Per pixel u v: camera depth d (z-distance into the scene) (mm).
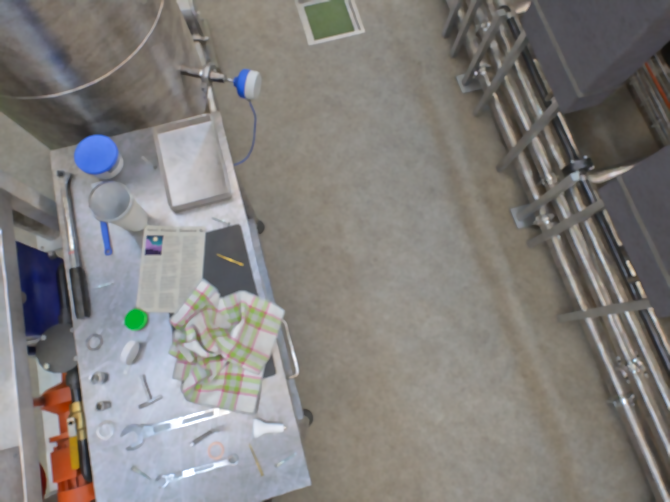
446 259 1995
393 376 1868
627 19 1196
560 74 1502
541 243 2014
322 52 2265
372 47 2273
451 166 2108
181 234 1086
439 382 1863
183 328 1010
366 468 1780
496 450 1798
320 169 2104
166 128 1140
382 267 1985
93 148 1080
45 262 1372
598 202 1491
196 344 966
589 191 1610
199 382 975
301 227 2032
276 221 2039
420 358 1887
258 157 2119
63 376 1468
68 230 1066
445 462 1786
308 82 2221
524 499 1754
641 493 1761
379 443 1803
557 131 1681
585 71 1389
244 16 2318
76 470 1328
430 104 2191
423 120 2169
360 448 1798
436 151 2128
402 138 2145
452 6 2109
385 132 2153
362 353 1892
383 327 1919
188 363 1008
